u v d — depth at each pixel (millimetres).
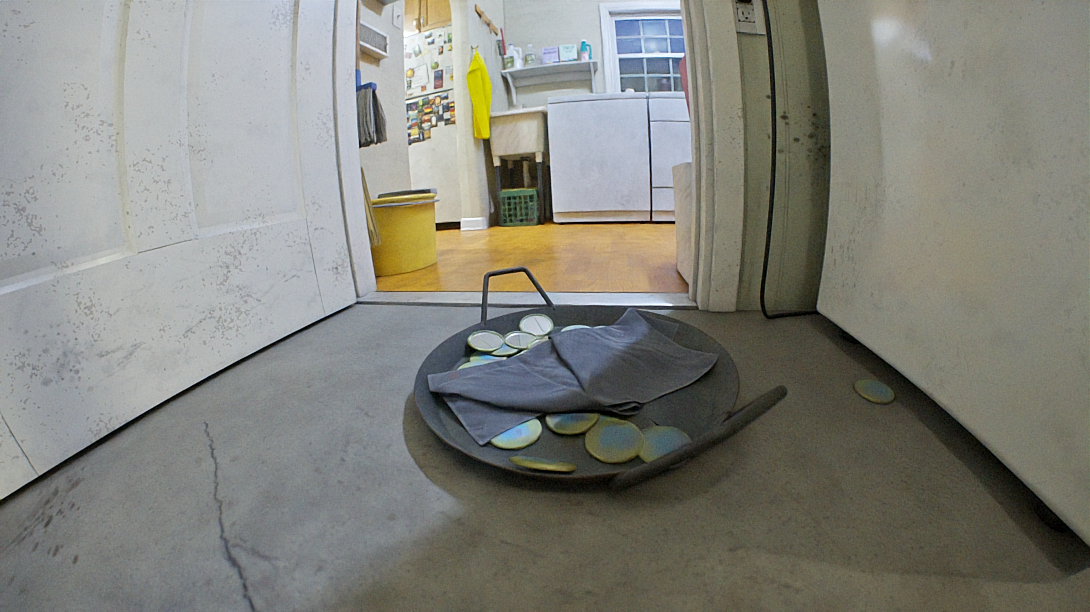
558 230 2089
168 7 233
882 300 324
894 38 219
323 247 678
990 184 147
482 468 285
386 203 1034
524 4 2600
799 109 485
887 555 132
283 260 573
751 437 289
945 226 211
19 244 119
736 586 154
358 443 312
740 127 513
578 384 388
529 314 598
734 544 185
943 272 218
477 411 356
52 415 149
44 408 140
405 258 1126
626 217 2287
